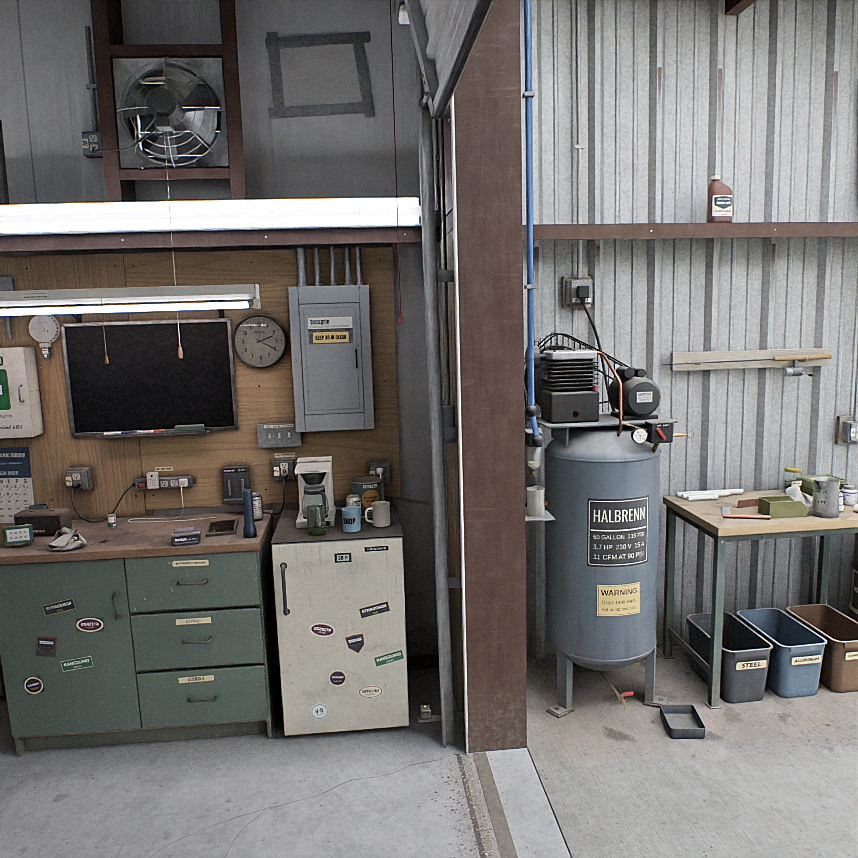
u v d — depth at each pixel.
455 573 3.181
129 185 3.211
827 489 3.229
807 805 2.622
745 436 3.800
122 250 3.332
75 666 3.007
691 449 3.782
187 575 2.999
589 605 3.160
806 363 3.709
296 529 3.174
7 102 3.173
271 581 3.405
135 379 3.355
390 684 3.137
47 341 3.274
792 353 3.693
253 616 3.055
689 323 3.676
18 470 3.373
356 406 3.376
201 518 3.377
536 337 3.577
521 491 2.874
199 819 2.649
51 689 3.011
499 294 2.748
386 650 3.112
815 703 3.310
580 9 3.331
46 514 3.151
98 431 3.373
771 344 3.711
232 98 3.080
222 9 3.023
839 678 3.372
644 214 3.571
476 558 2.896
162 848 2.501
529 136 2.696
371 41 3.292
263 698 3.115
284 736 3.181
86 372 3.327
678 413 3.745
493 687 2.988
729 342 3.713
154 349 3.344
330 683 3.108
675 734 3.068
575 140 3.478
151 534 3.155
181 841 2.535
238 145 3.112
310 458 3.355
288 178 3.349
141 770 2.953
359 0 3.262
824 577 3.834
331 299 3.294
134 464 3.426
